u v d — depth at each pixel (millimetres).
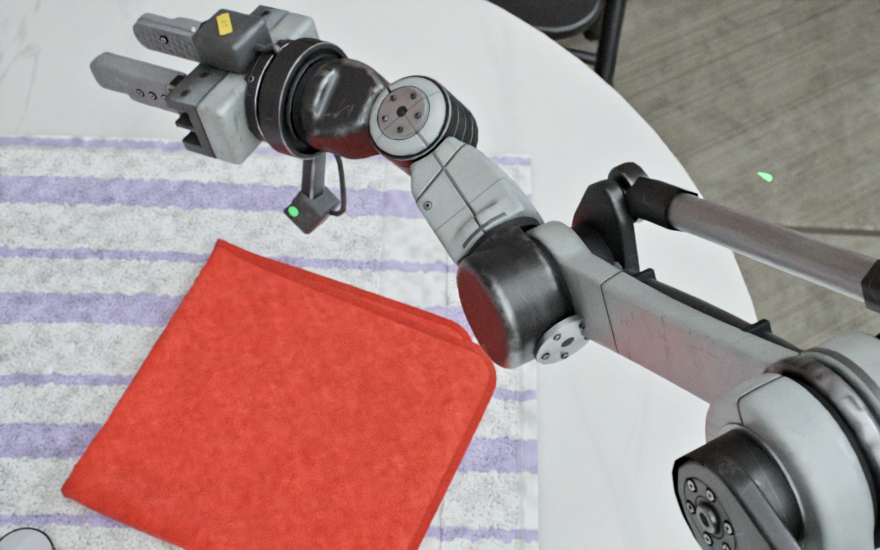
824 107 1933
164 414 781
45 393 792
